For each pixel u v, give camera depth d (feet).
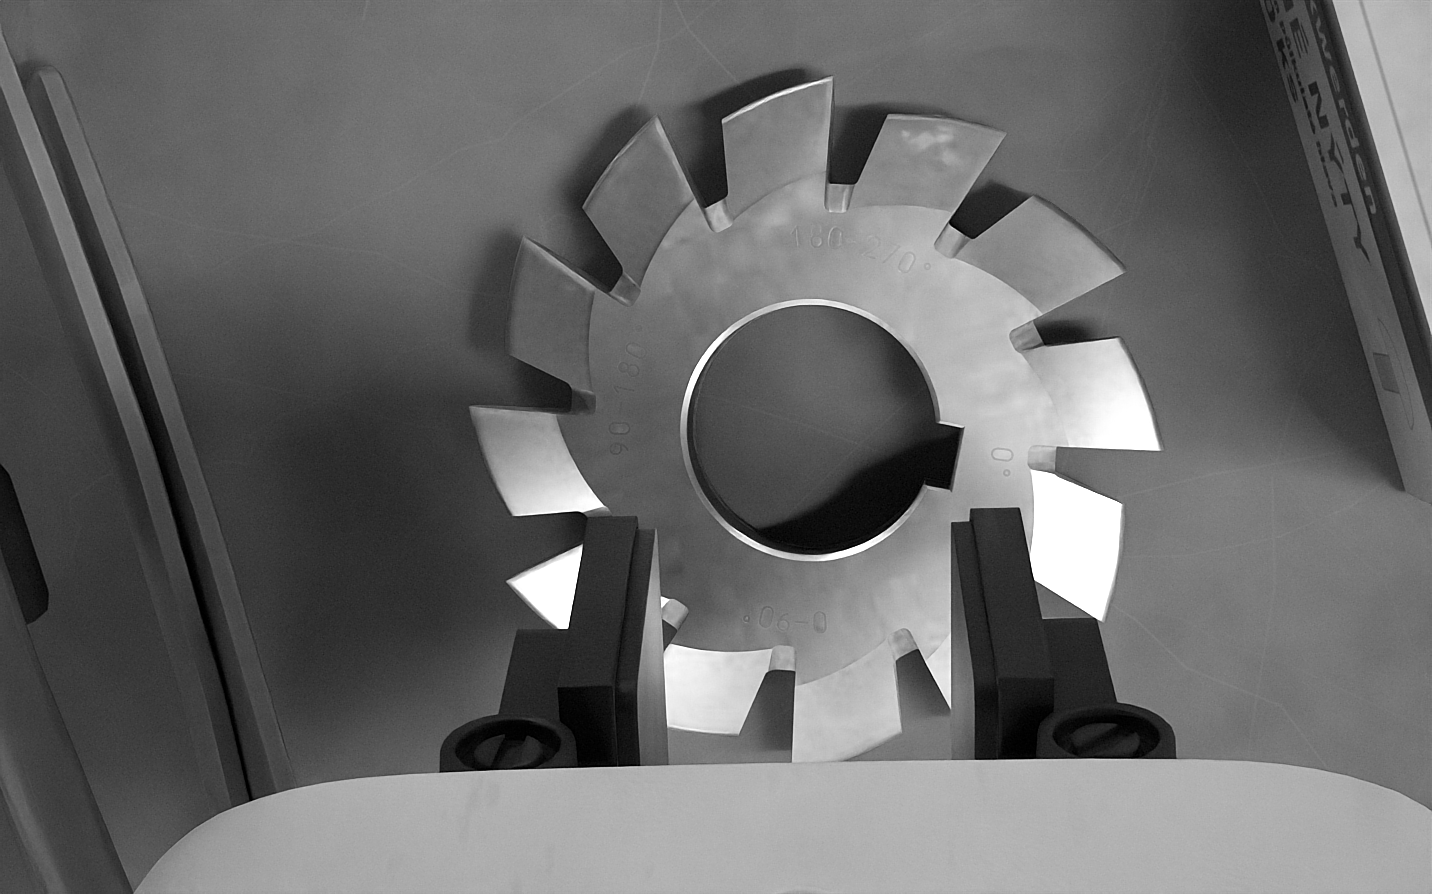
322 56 1.104
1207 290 1.077
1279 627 1.084
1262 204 1.073
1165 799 0.598
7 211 1.120
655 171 1.058
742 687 1.067
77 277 1.036
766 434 1.097
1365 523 1.078
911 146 1.050
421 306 1.107
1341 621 1.081
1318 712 1.084
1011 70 1.079
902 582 1.051
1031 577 0.799
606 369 1.057
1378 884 0.566
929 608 1.051
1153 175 1.076
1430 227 0.924
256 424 1.116
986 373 1.043
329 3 1.102
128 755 1.131
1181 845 0.579
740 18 1.087
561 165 1.098
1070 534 1.051
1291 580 1.082
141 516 1.049
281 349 1.113
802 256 1.047
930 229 1.042
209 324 1.115
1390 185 0.924
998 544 0.822
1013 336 1.043
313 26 1.103
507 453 1.073
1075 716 0.735
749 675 1.064
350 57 1.103
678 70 1.091
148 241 1.116
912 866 0.572
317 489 1.116
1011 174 1.082
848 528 1.097
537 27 1.095
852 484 1.095
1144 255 1.079
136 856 1.133
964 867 0.571
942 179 1.045
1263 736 1.087
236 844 0.598
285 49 1.105
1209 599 1.085
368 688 1.119
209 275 1.114
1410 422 1.006
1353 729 1.083
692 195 1.050
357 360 1.111
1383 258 0.955
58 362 1.122
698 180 1.093
